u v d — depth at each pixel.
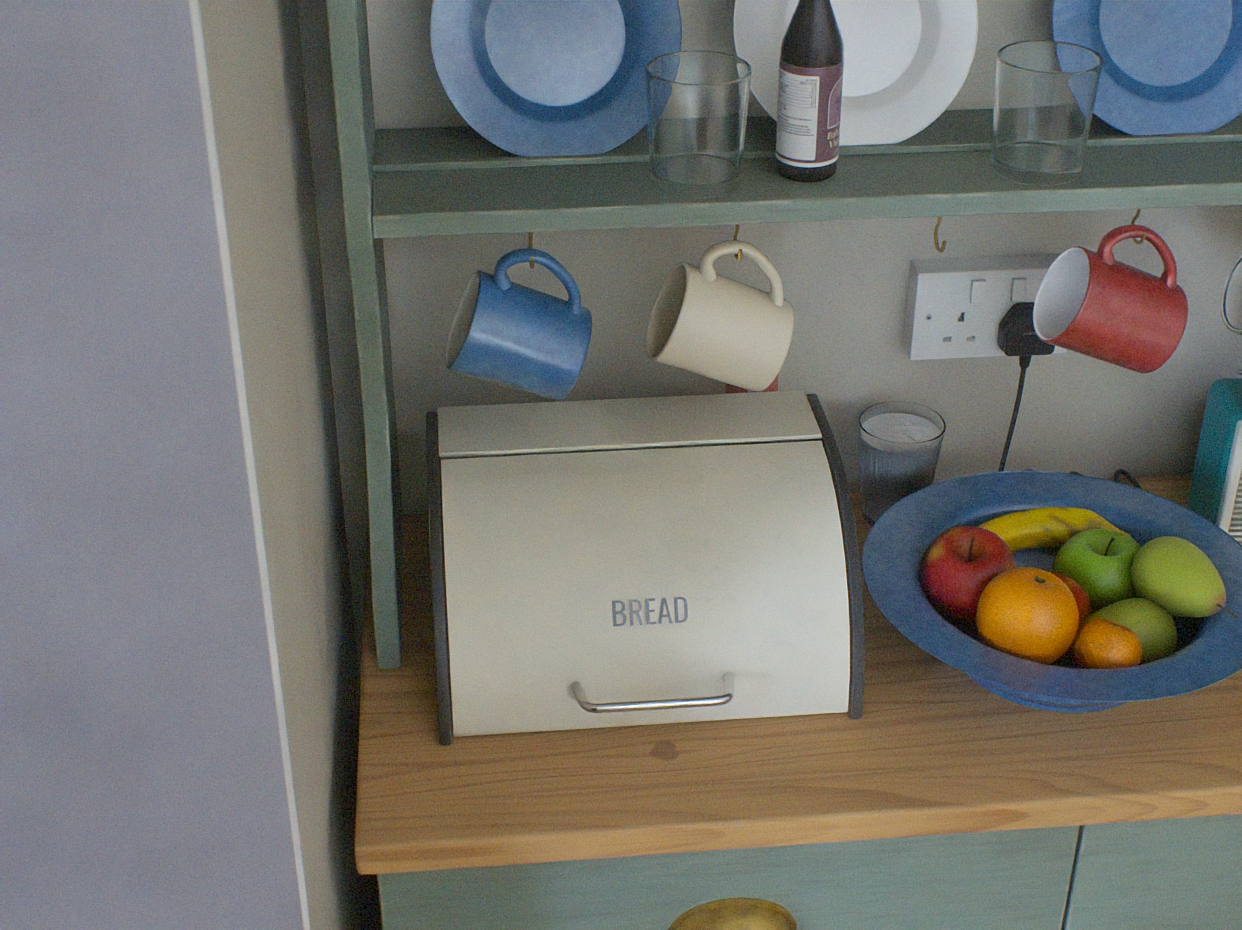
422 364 1.624
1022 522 1.536
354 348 1.609
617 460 1.445
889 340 1.660
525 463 1.440
